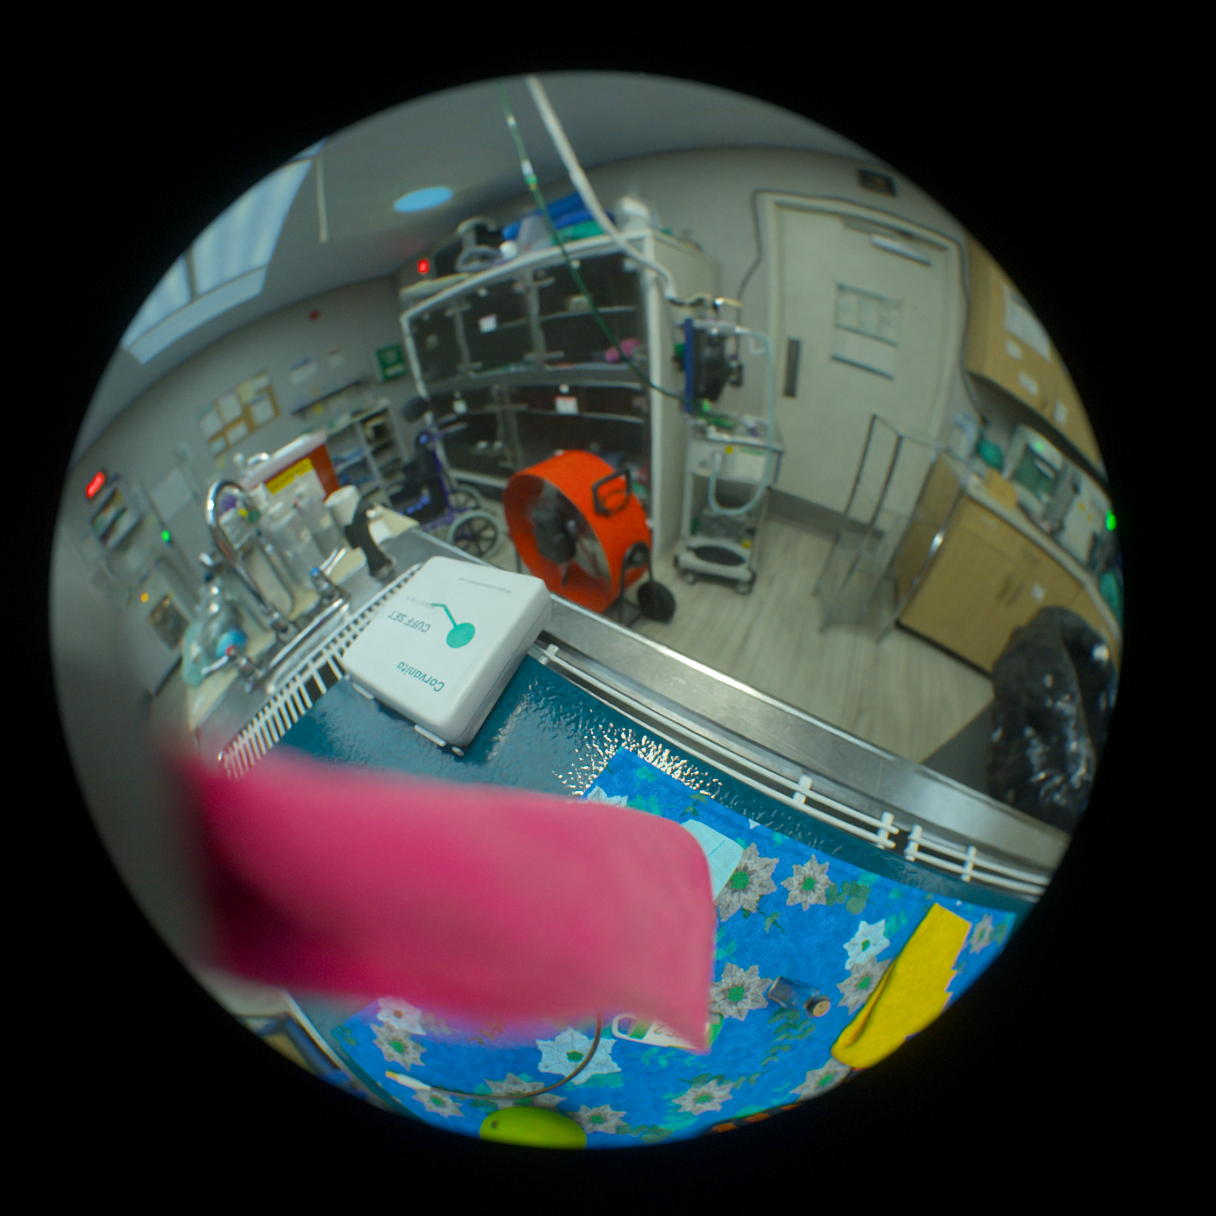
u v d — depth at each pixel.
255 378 1.718
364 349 2.555
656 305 0.961
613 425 2.256
